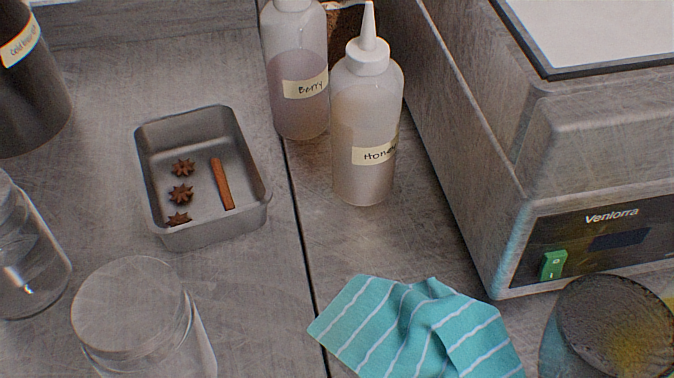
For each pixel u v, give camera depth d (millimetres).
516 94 398
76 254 571
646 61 385
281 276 554
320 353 503
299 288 545
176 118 630
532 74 381
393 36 696
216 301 536
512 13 427
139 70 761
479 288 544
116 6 758
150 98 724
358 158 551
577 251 472
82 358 501
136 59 776
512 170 429
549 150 369
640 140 379
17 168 647
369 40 482
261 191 583
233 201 612
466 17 464
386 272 556
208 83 743
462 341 489
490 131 457
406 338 494
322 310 530
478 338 496
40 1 742
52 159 656
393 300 521
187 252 572
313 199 616
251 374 491
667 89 376
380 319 520
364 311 526
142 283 399
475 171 498
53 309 532
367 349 500
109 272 405
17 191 472
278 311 529
